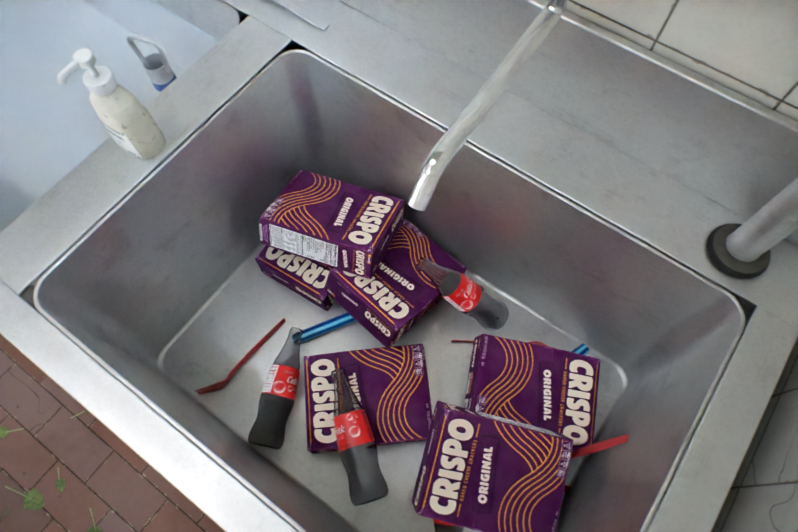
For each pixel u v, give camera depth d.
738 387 0.652
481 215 0.921
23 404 1.509
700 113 0.663
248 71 0.848
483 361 0.920
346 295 0.964
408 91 0.832
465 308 0.980
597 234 0.773
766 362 0.664
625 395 0.985
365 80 0.841
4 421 1.491
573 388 0.931
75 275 0.756
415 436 0.915
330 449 0.916
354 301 0.958
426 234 1.102
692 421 0.645
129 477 1.434
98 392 0.648
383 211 0.984
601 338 0.991
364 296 0.943
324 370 0.951
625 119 0.738
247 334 1.051
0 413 1.500
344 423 0.871
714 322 0.748
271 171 1.020
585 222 0.769
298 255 0.973
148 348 0.991
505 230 0.911
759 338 0.676
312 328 1.034
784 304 0.694
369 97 0.858
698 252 0.724
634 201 0.755
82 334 0.746
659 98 0.681
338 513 0.925
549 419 0.915
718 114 0.650
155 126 0.755
